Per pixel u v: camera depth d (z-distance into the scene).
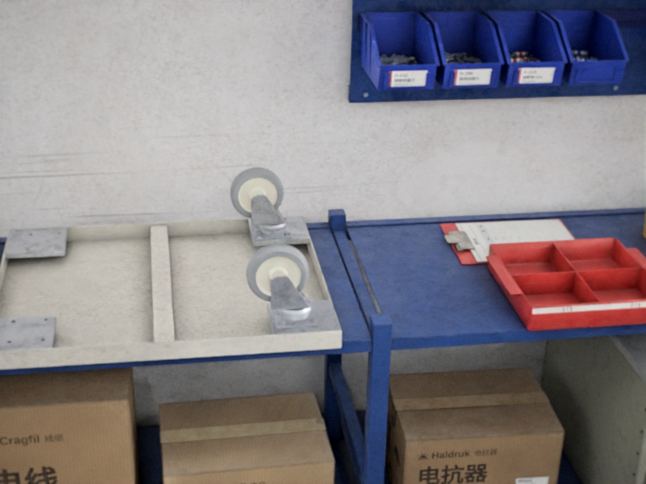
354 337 2.217
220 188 2.697
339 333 2.162
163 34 2.509
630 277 2.410
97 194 2.653
